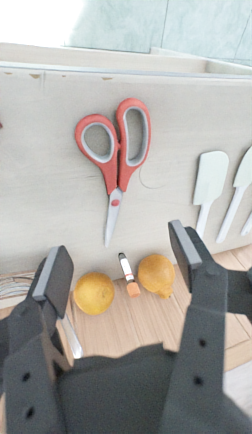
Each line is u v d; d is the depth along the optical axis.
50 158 0.195
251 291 0.074
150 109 0.193
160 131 0.212
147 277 0.345
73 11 0.686
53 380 0.058
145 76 0.172
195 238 0.105
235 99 0.214
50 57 0.431
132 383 0.056
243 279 0.079
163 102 0.192
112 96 0.174
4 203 0.212
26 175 0.199
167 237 0.361
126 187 0.236
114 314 0.367
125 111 0.175
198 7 0.785
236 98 0.214
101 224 0.282
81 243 0.297
